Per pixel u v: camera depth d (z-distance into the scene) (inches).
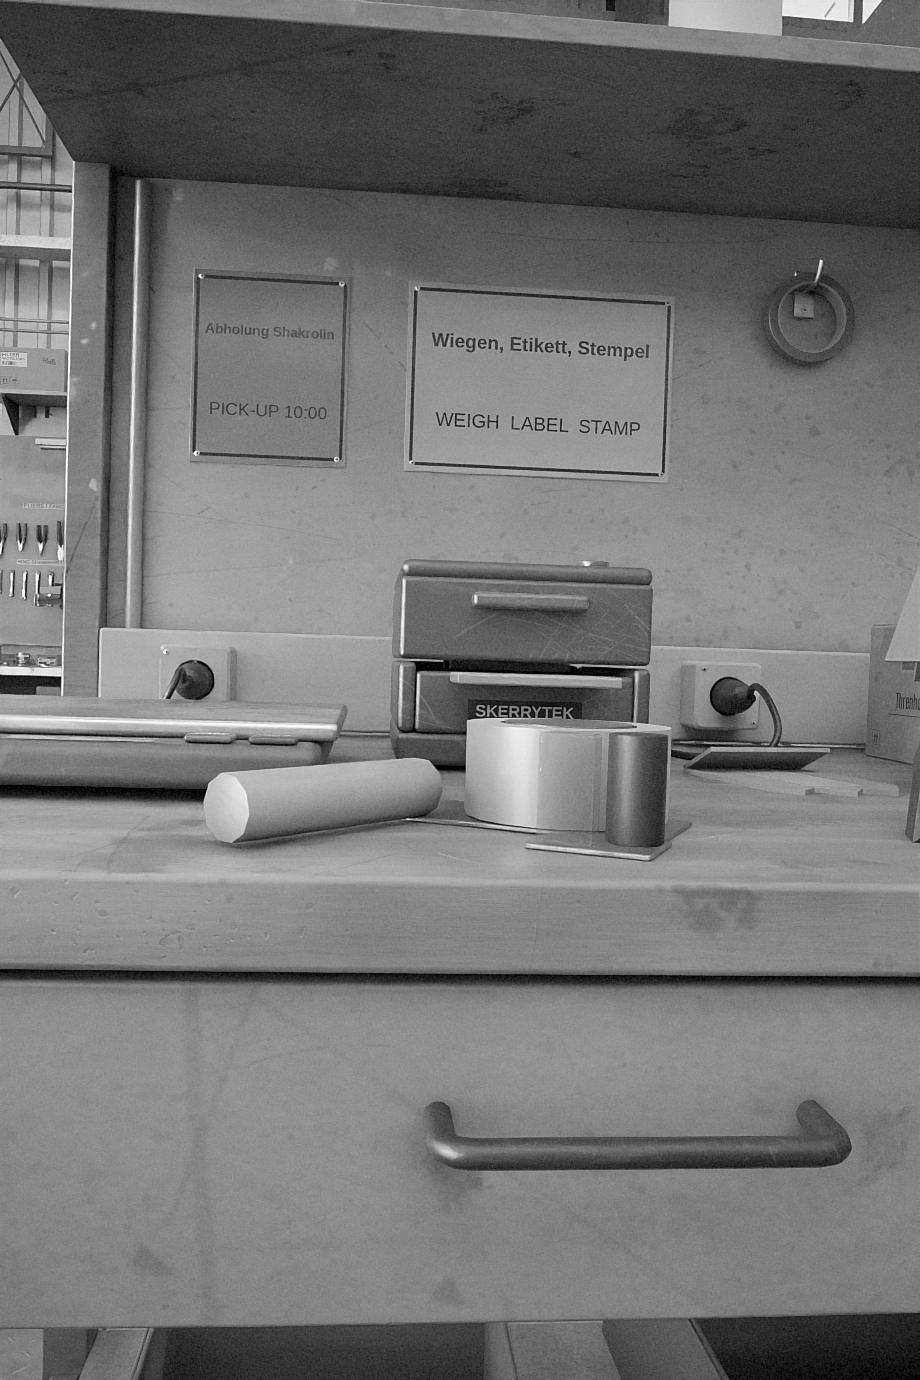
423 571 33.08
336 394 46.93
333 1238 17.65
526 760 21.56
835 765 39.87
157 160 44.42
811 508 48.91
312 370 46.81
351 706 46.29
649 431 48.09
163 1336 37.21
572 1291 18.00
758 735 47.78
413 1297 17.79
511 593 32.67
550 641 33.45
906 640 31.95
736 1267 18.22
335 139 42.16
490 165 43.99
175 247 46.24
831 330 48.67
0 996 17.07
